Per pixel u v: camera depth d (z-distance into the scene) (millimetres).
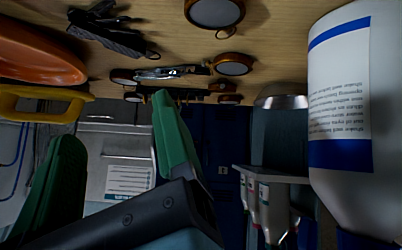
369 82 150
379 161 142
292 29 202
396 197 138
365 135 146
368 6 158
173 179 91
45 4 192
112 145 2247
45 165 139
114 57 291
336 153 155
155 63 300
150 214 84
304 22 191
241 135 1481
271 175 566
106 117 1467
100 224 88
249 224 1313
